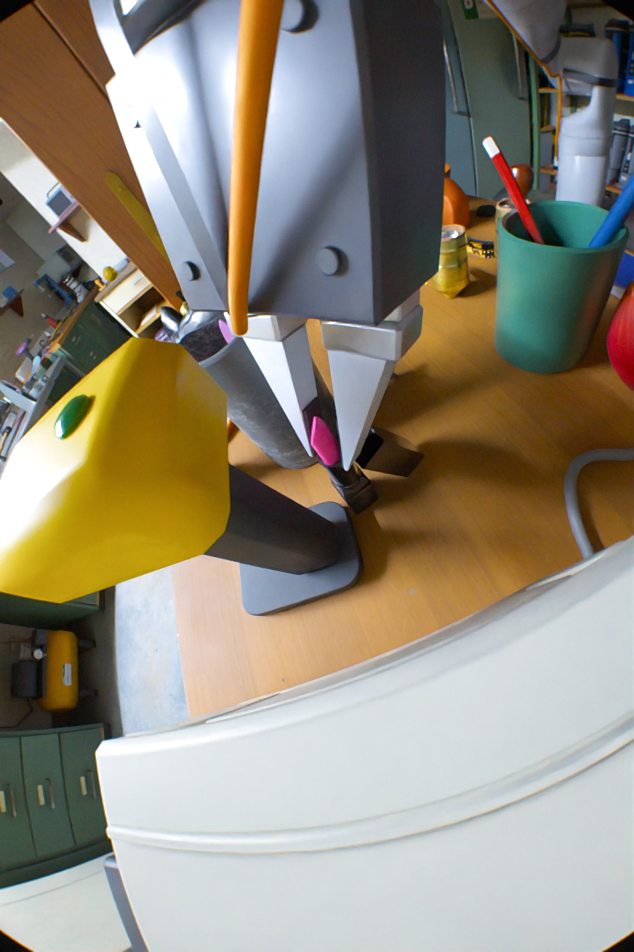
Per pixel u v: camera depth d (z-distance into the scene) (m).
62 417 0.062
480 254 0.265
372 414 0.119
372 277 0.054
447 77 0.780
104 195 0.326
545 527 0.148
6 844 0.443
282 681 0.168
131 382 0.065
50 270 2.719
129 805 0.054
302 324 0.109
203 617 0.211
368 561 0.182
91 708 1.316
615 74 0.146
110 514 0.052
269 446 0.208
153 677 1.259
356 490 0.174
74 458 0.054
